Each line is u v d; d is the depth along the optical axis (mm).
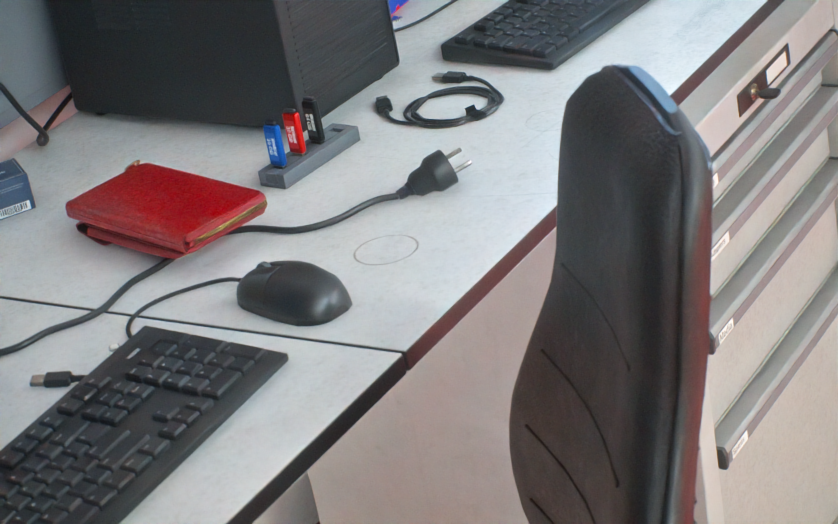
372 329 1723
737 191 2380
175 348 1703
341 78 2166
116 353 1715
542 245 2308
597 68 2164
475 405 2472
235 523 1500
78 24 2234
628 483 1412
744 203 2356
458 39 2245
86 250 1974
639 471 1402
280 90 2110
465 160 2006
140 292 1868
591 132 1480
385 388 1659
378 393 1650
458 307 1745
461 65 2242
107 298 1869
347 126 2096
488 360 2428
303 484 2920
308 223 1938
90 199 1979
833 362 2746
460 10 2405
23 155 2236
